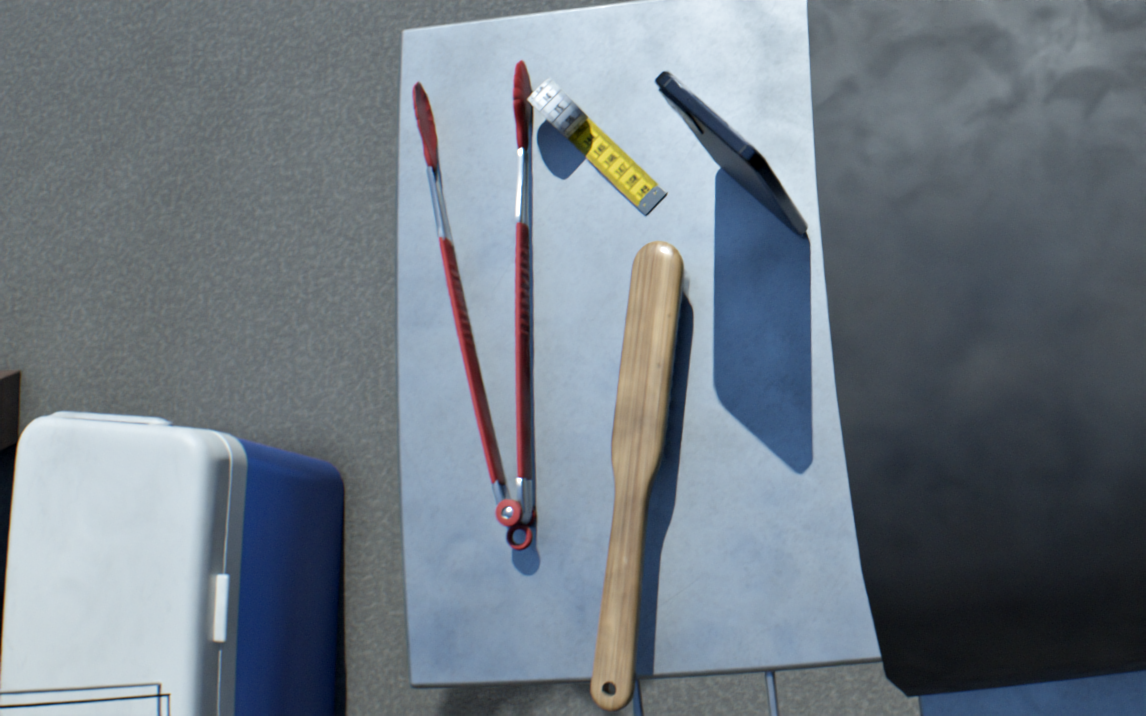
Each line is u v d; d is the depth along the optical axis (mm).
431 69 892
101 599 1248
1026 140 653
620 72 891
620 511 768
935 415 628
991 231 642
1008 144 653
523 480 787
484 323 839
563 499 805
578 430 819
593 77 890
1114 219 643
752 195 858
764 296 845
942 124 657
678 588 790
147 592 1252
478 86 888
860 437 627
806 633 782
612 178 866
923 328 632
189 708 1221
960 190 645
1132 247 641
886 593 638
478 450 814
